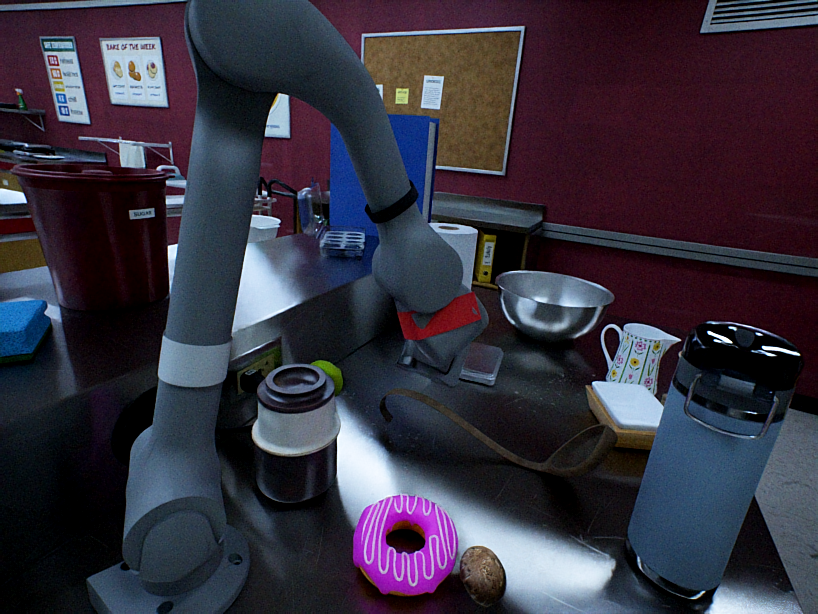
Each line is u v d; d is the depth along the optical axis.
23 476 0.372
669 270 2.658
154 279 0.607
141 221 0.567
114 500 0.450
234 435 0.577
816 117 2.200
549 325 0.873
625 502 0.515
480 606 0.384
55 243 0.535
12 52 5.044
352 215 1.199
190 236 0.286
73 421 0.396
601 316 0.891
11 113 5.402
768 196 2.357
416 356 0.539
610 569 0.429
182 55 3.943
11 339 0.431
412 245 0.361
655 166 2.546
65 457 0.397
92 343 0.488
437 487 0.515
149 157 4.518
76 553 0.407
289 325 0.645
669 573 0.400
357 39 3.157
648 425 0.588
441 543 0.402
